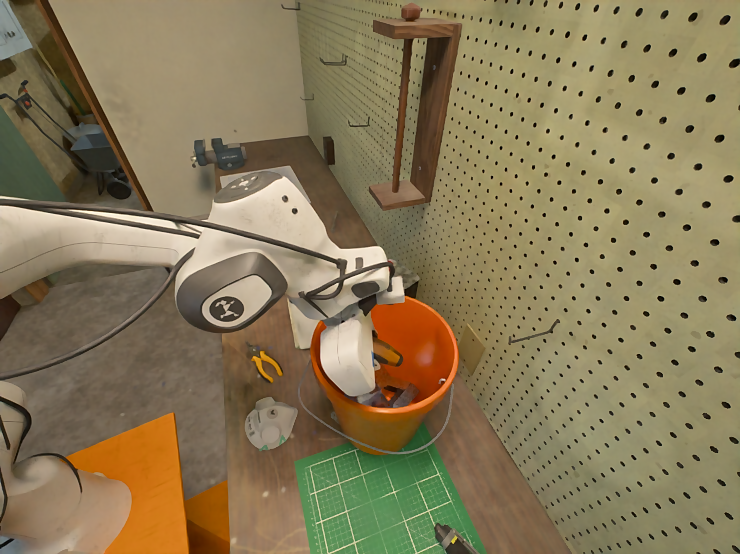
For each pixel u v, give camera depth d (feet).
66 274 8.042
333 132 4.858
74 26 4.728
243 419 2.469
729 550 1.122
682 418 1.171
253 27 5.380
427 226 2.693
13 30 8.364
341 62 3.730
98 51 4.979
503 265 1.905
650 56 1.026
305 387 2.661
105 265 8.294
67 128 11.341
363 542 1.929
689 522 1.228
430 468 2.218
